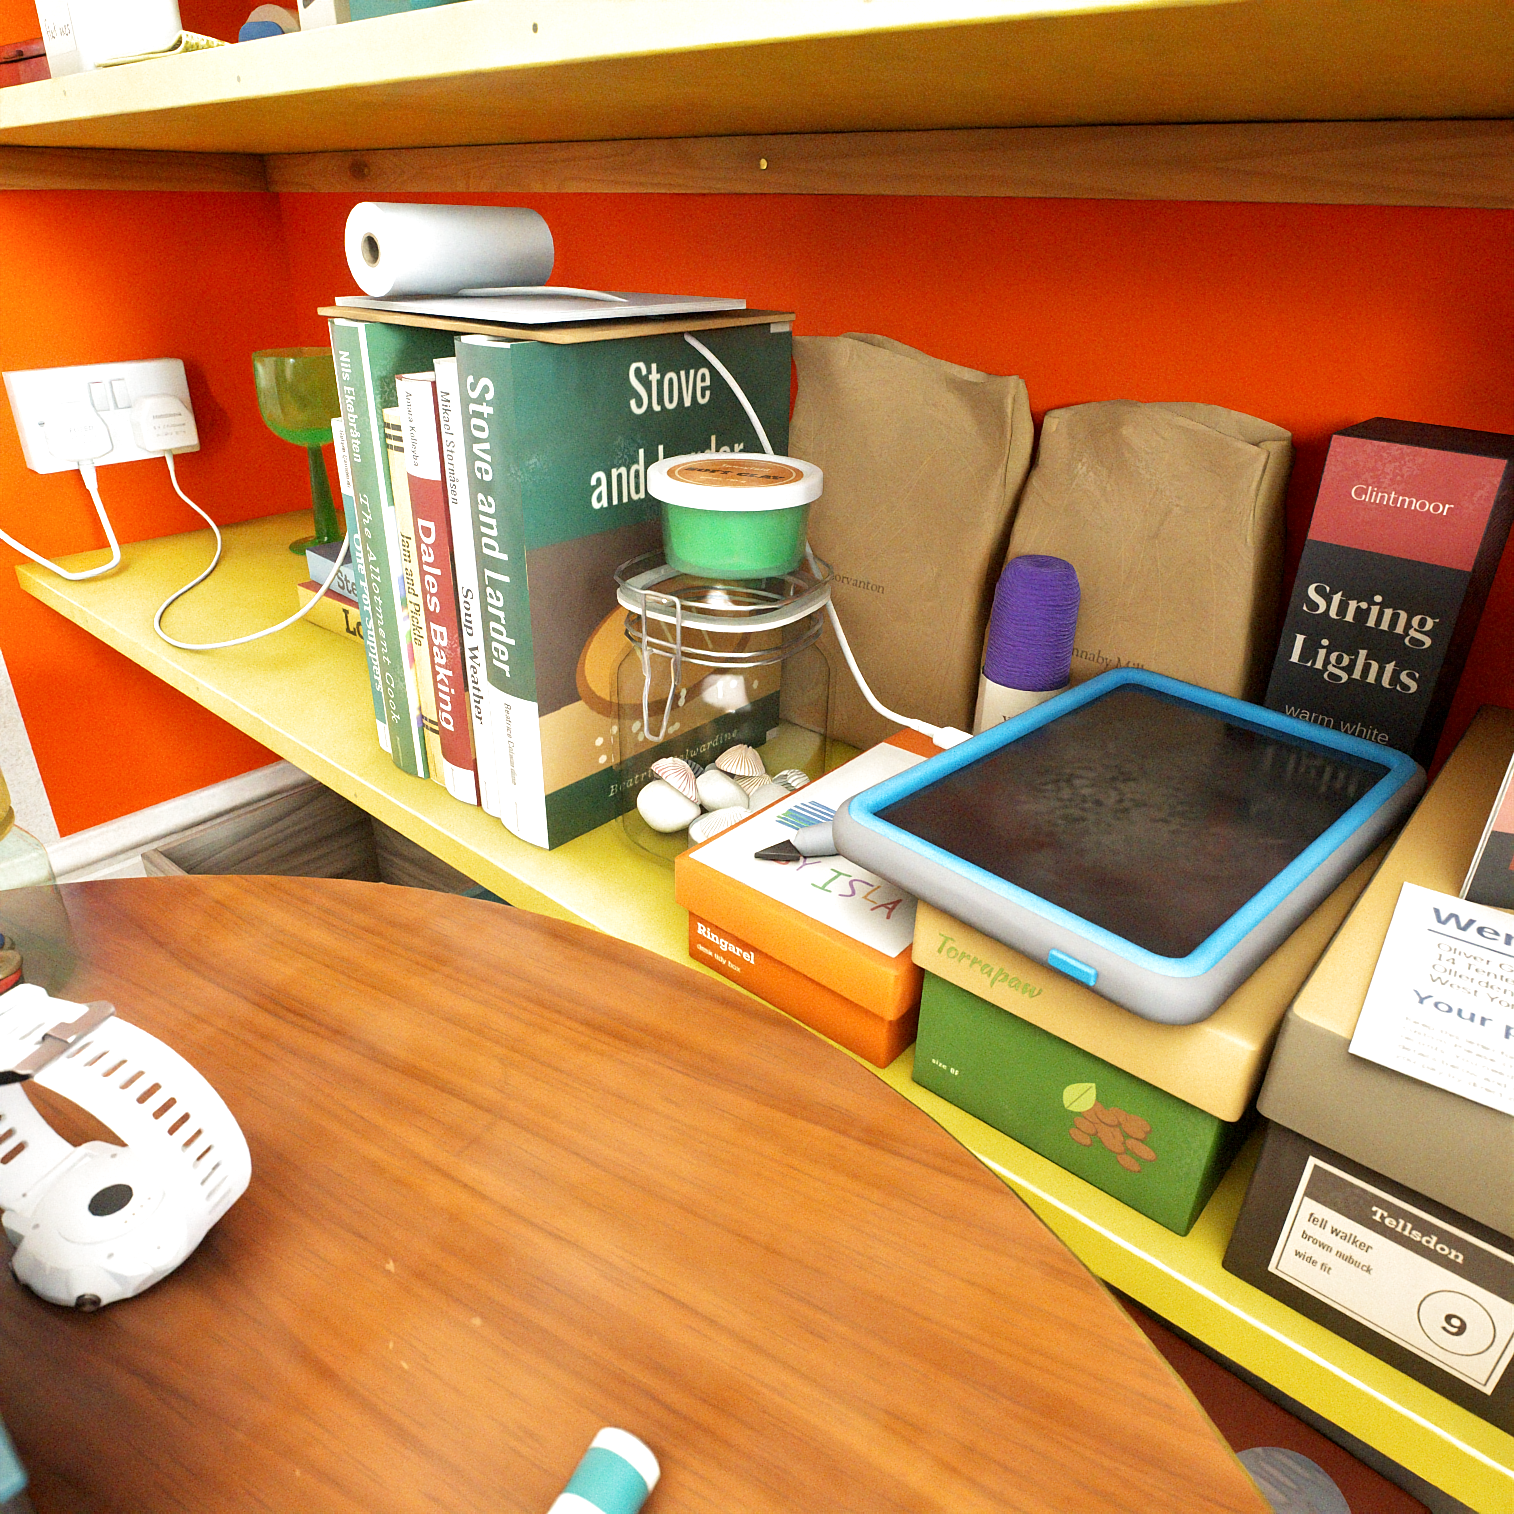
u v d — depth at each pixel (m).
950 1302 0.248
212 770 1.184
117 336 0.980
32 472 0.963
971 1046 0.388
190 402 1.015
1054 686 0.530
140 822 1.130
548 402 0.469
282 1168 0.278
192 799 1.167
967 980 0.373
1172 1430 0.222
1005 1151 0.386
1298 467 0.525
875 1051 0.420
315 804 1.195
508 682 0.525
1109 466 0.532
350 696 0.728
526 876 0.538
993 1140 0.390
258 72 0.457
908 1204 0.273
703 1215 0.269
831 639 0.660
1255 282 0.510
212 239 1.015
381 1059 0.315
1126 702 0.492
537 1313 0.243
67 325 0.947
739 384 0.556
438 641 0.560
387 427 0.532
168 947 0.360
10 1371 0.227
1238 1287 0.337
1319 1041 0.290
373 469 0.545
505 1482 0.210
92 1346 0.233
